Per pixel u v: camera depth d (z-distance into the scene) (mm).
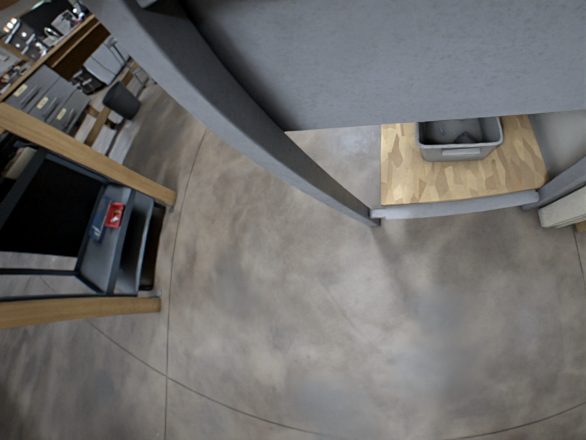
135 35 67
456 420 349
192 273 553
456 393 415
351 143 926
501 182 651
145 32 70
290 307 561
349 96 217
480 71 203
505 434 298
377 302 600
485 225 745
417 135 582
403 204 630
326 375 432
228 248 648
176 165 828
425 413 369
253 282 591
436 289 628
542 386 398
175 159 847
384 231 735
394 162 690
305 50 162
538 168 672
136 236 493
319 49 164
